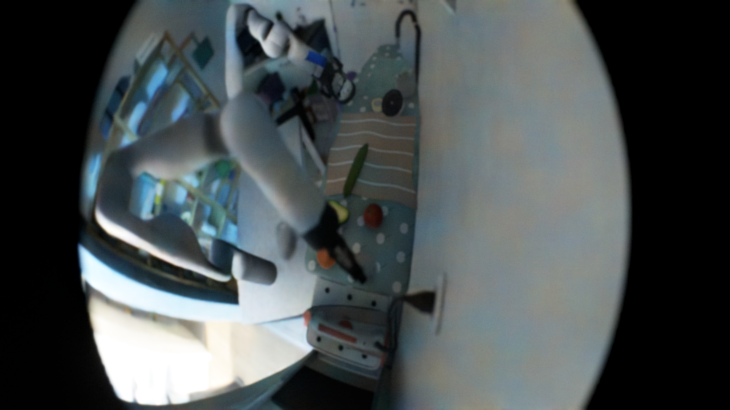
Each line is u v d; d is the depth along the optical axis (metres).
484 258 0.138
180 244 0.252
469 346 0.129
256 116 0.190
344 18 1.286
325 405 0.477
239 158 0.198
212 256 0.419
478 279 0.144
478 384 0.089
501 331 0.084
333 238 0.306
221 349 1.429
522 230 0.081
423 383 0.247
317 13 1.256
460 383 0.120
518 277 0.079
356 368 0.804
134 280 0.352
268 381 0.556
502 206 0.112
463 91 0.213
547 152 0.053
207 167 1.099
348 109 0.748
